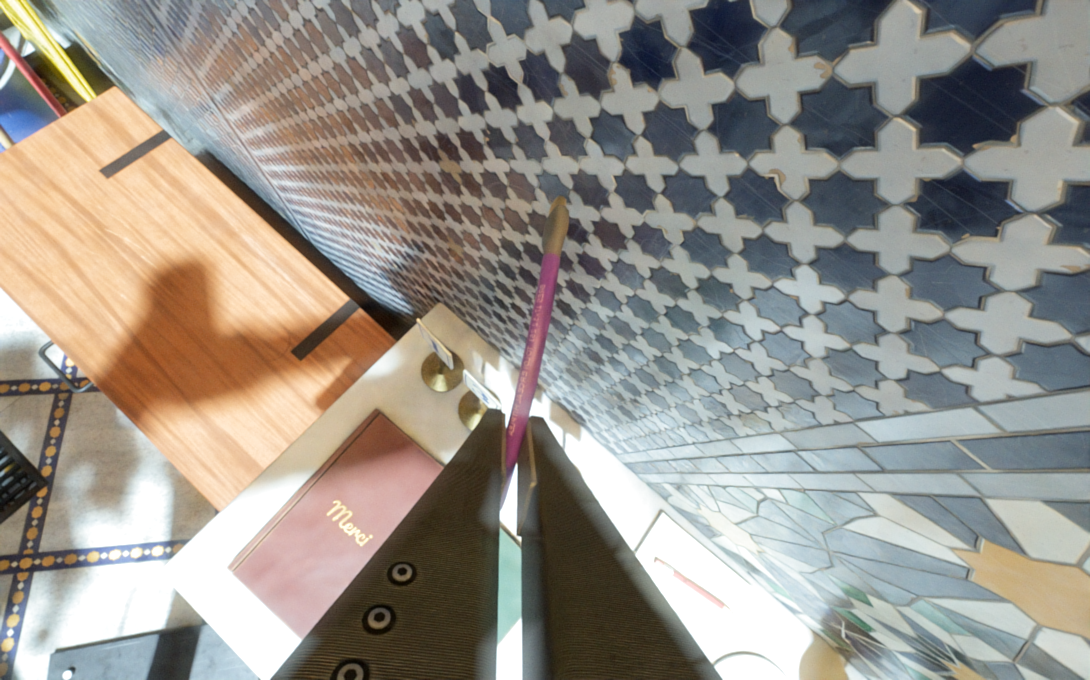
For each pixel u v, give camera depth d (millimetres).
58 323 918
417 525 79
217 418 903
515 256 358
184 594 507
